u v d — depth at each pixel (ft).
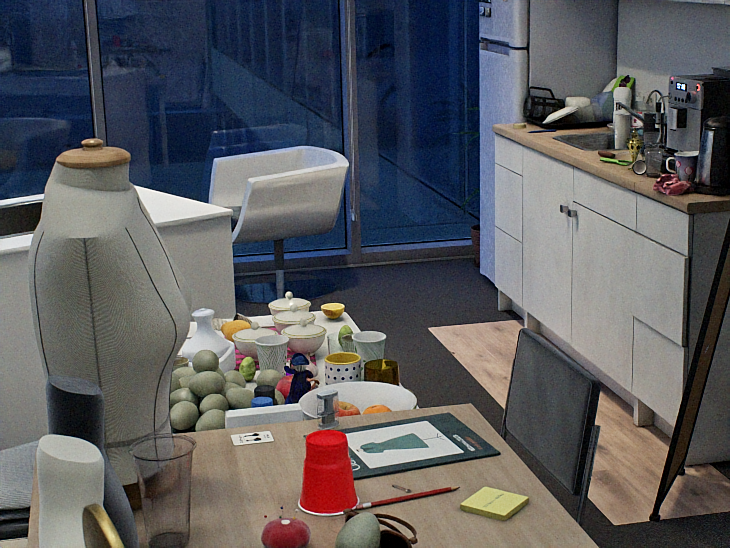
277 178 20.259
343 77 22.912
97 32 21.562
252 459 7.047
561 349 18.289
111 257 5.875
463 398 16.505
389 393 8.765
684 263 13.592
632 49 19.294
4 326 12.442
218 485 6.717
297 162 22.566
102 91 22.229
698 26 17.190
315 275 22.940
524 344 10.193
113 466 6.263
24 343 12.608
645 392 14.905
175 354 6.309
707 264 13.644
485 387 16.893
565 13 19.561
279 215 20.542
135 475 6.296
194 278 13.731
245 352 10.322
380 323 19.898
